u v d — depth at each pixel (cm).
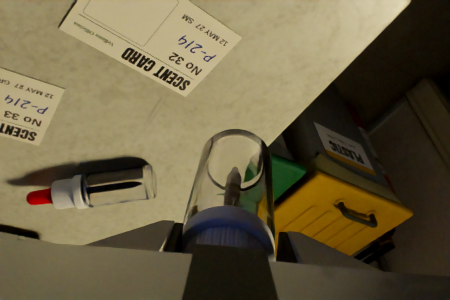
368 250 131.5
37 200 32.5
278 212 98.2
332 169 96.1
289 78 29.2
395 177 152.5
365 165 109.6
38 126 29.5
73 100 28.4
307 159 96.8
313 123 108.0
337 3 25.6
